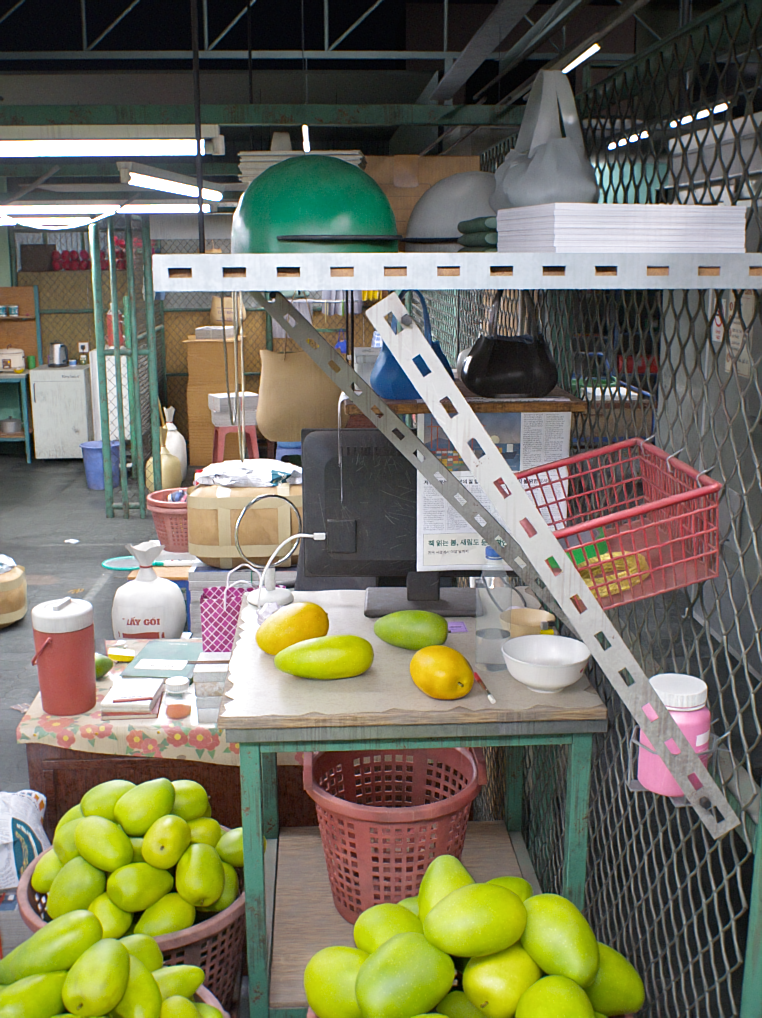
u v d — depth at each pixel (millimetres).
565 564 1196
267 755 2529
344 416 2483
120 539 7346
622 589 1384
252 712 1845
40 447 9942
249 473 4464
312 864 2445
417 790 2403
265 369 2456
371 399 1842
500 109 2313
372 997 1402
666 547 1496
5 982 1689
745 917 3141
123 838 2064
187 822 2190
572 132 1526
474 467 1167
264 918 1947
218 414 9087
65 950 1636
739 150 1287
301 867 2433
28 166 3749
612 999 1518
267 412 2466
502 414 2019
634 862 3436
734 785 1390
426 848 2128
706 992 1445
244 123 2292
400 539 2327
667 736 1248
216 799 2705
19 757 4170
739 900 3225
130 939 1791
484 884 1516
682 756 1255
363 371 2185
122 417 7753
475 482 2050
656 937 1660
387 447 2292
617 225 1174
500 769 3111
